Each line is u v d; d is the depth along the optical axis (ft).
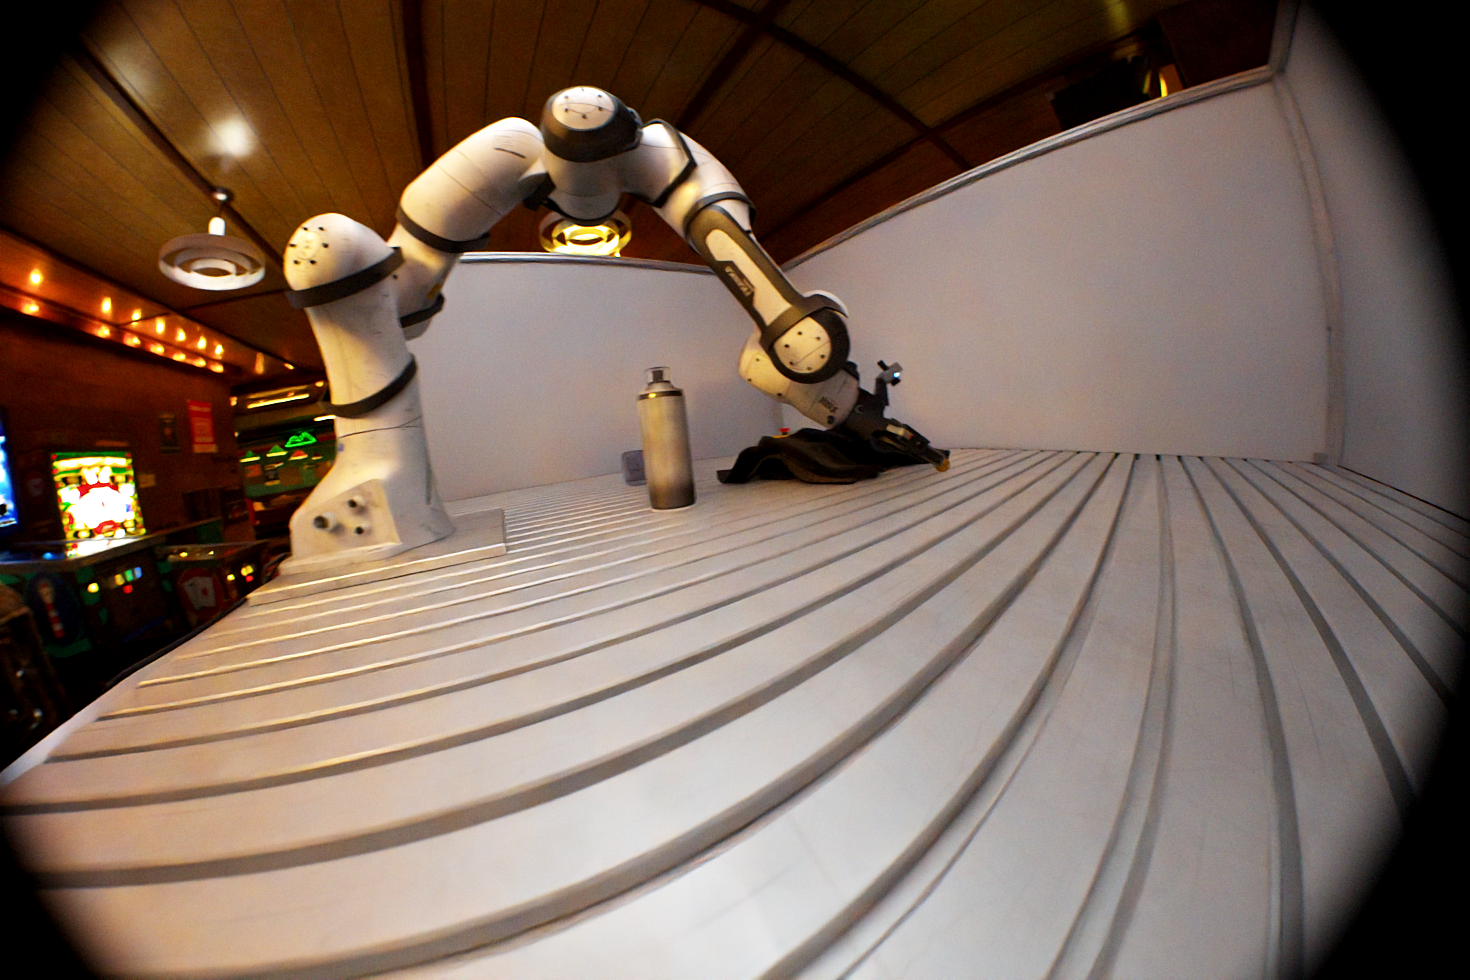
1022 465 1.761
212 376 8.656
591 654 0.570
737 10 3.013
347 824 0.229
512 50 3.166
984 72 3.569
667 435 1.562
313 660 0.520
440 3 2.173
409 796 0.280
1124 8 1.639
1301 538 0.370
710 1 2.865
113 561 2.082
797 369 1.417
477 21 2.579
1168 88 1.917
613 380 3.665
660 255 10.752
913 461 2.172
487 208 1.219
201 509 7.654
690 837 0.262
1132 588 0.465
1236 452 1.156
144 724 0.245
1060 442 2.127
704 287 4.071
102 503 3.124
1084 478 1.282
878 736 0.382
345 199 4.832
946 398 2.857
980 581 0.633
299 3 1.386
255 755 0.277
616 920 0.186
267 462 23.996
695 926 0.182
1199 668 0.258
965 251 2.394
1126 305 1.558
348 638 0.616
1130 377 1.643
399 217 1.105
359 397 1.093
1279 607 0.262
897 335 3.129
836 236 3.342
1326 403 0.683
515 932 0.186
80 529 2.561
